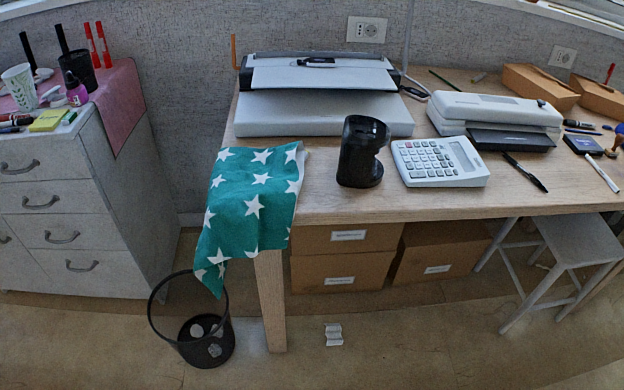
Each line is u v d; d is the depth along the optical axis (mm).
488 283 1313
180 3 844
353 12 909
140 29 878
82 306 1140
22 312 1077
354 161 551
